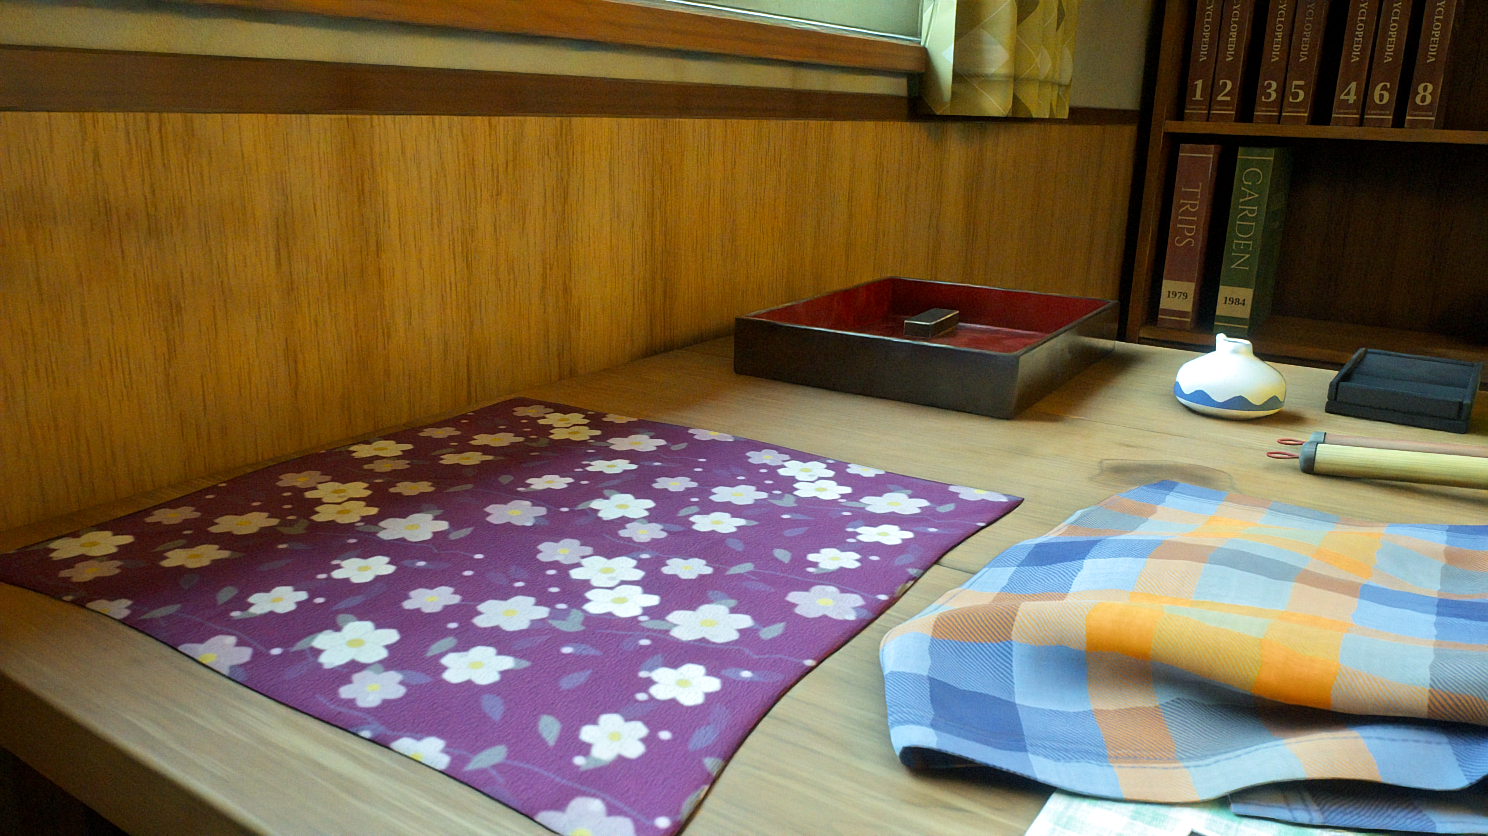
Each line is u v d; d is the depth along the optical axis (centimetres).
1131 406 67.2
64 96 44.2
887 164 106.3
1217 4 170.3
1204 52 172.7
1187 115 176.1
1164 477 54.0
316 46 53.7
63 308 45.7
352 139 56.0
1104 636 32.1
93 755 30.5
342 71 54.7
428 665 33.9
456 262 63.2
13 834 47.6
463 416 60.6
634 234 76.1
